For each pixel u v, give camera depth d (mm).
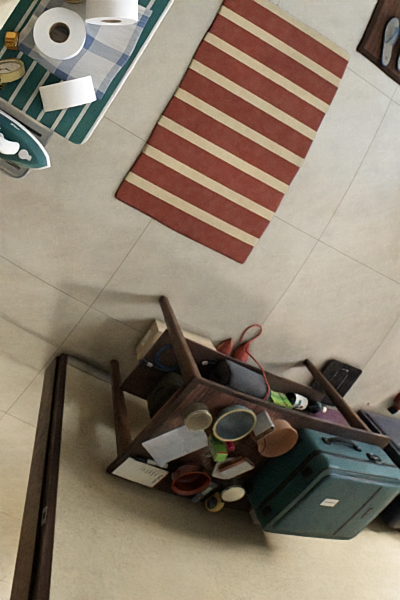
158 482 1039
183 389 1103
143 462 1056
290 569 732
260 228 1841
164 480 1044
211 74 1933
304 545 863
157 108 1925
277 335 1775
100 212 1868
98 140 1909
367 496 798
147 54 1955
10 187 1884
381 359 1731
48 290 1821
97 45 1137
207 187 1869
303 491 826
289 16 1965
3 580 1507
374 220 1842
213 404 1088
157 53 1955
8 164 1117
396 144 1890
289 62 1937
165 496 1039
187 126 1905
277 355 1759
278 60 1939
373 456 930
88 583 593
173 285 1821
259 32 1955
